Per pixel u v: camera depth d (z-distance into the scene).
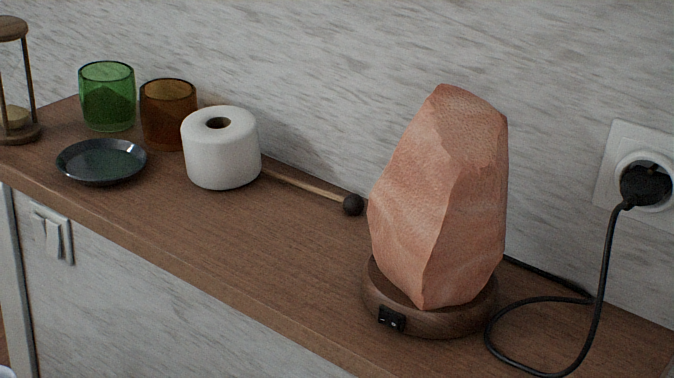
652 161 0.670
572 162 0.729
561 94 0.711
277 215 0.846
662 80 0.659
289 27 0.857
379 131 0.840
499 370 0.678
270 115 0.921
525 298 0.721
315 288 0.751
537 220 0.773
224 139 0.845
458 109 0.660
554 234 0.768
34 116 0.951
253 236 0.813
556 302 0.757
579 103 0.705
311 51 0.852
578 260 0.764
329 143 0.886
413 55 0.782
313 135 0.895
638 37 0.657
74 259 1.281
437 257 0.666
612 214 0.632
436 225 0.653
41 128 0.951
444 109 0.658
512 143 0.757
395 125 0.826
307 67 0.863
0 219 1.336
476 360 0.686
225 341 1.135
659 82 0.661
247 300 0.739
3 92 0.901
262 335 1.082
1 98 0.902
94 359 1.364
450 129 0.651
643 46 0.657
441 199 0.648
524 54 0.717
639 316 0.749
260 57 0.897
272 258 0.785
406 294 0.708
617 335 0.725
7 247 1.358
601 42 0.675
